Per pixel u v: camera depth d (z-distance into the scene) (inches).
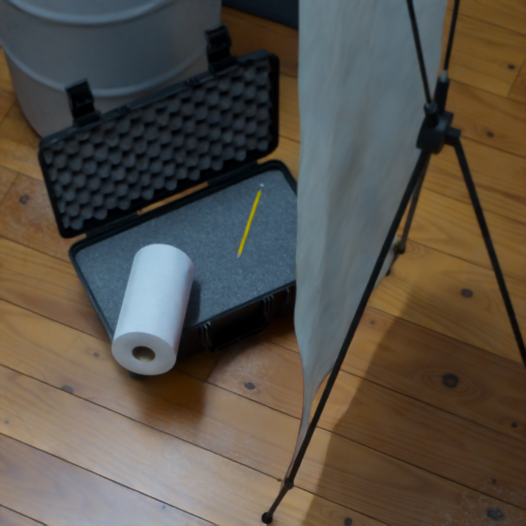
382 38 65.47
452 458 95.78
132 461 96.21
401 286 101.63
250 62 88.58
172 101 89.14
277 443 96.55
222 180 98.71
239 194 99.23
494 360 98.91
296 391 98.20
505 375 98.39
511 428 96.65
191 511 94.56
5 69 110.79
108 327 93.90
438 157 106.33
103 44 91.70
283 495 90.04
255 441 96.65
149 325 88.07
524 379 98.22
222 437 96.83
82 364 99.48
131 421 97.50
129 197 96.61
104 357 99.68
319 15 48.15
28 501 95.12
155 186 96.54
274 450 96.33
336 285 82.08
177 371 99.08
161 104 88.25
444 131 64.13
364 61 62.90
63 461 96.32
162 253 92.10
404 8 65.87
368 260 88.82
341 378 98.56
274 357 99.38
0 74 110.59
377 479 95.25
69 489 95.43
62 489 95.44
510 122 107.54
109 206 95.88
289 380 98.58
